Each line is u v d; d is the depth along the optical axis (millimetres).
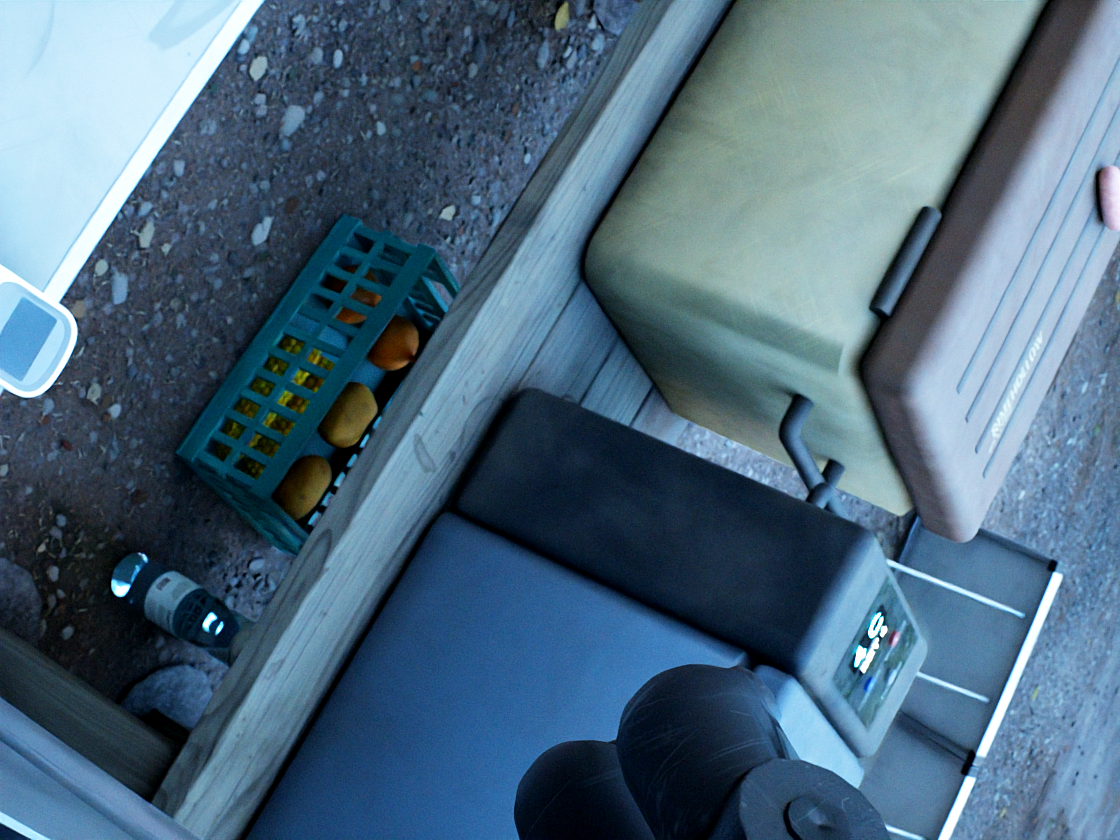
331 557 1606
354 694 1655
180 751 1572
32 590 1846
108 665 2008
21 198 639
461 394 1686
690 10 1780
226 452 1996
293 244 2021
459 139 2217
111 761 1618
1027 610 3924
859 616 1586
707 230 1716
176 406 1953
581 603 1614
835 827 144
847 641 1583
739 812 142
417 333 2186
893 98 1704
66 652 1938
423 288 2125
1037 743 7091
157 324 1878
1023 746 6836
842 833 144
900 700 1817
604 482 1660
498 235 1696
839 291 1631
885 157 1677
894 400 1590
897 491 1872
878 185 1666
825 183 1689
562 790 170
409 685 1639
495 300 1676
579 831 168
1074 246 1831
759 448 1998
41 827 460
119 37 650
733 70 1791
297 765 1643
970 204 1621
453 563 1679
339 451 2225
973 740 3939
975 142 1670
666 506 1626
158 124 684
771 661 1537
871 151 1686
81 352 1795
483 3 2148
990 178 1625
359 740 1632
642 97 1764
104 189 674
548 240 1715
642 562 1610
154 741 1611
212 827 1595
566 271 1765
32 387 617
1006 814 7108
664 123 1793
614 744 178
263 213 1953
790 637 1528
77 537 1892
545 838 170
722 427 2004
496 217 2343
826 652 1544
